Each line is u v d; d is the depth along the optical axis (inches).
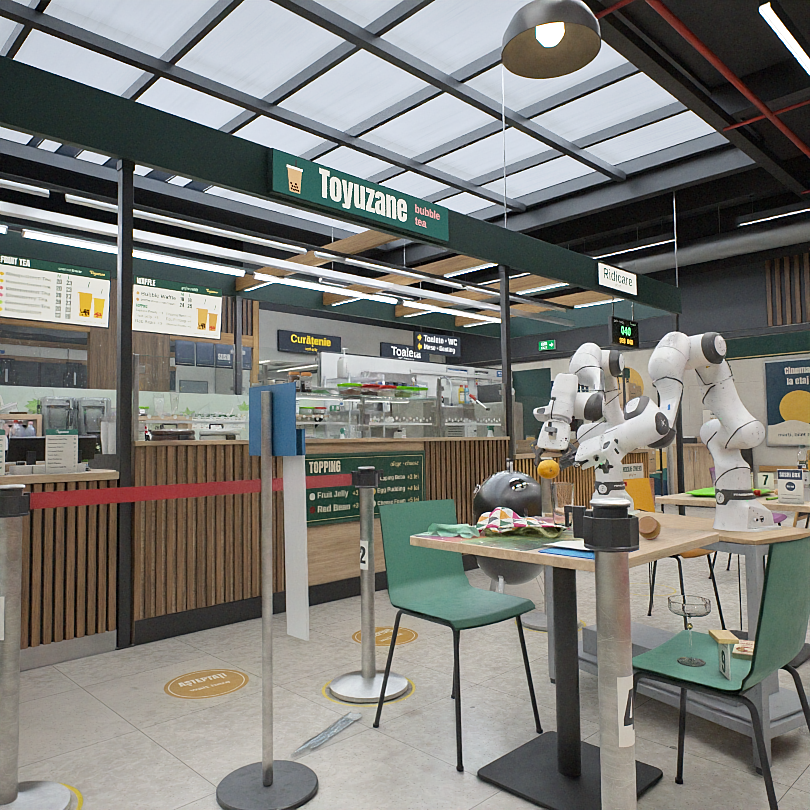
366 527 110.70
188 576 143.73
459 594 100.28
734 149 300.36
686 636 77.07
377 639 137.13
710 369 90.39
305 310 453.78
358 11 212.98
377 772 82.47
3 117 122.64
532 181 356.49
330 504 171.34
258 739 92.06
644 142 311.02
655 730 93.11
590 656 107.00
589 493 259.92
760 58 234.46
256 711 101.61
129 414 137.28
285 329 441.69
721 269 389.24
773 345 368.59
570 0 80.55
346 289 271.51
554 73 91.55
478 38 228.27
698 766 82.83
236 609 151.56
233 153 155.86
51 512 125.63
